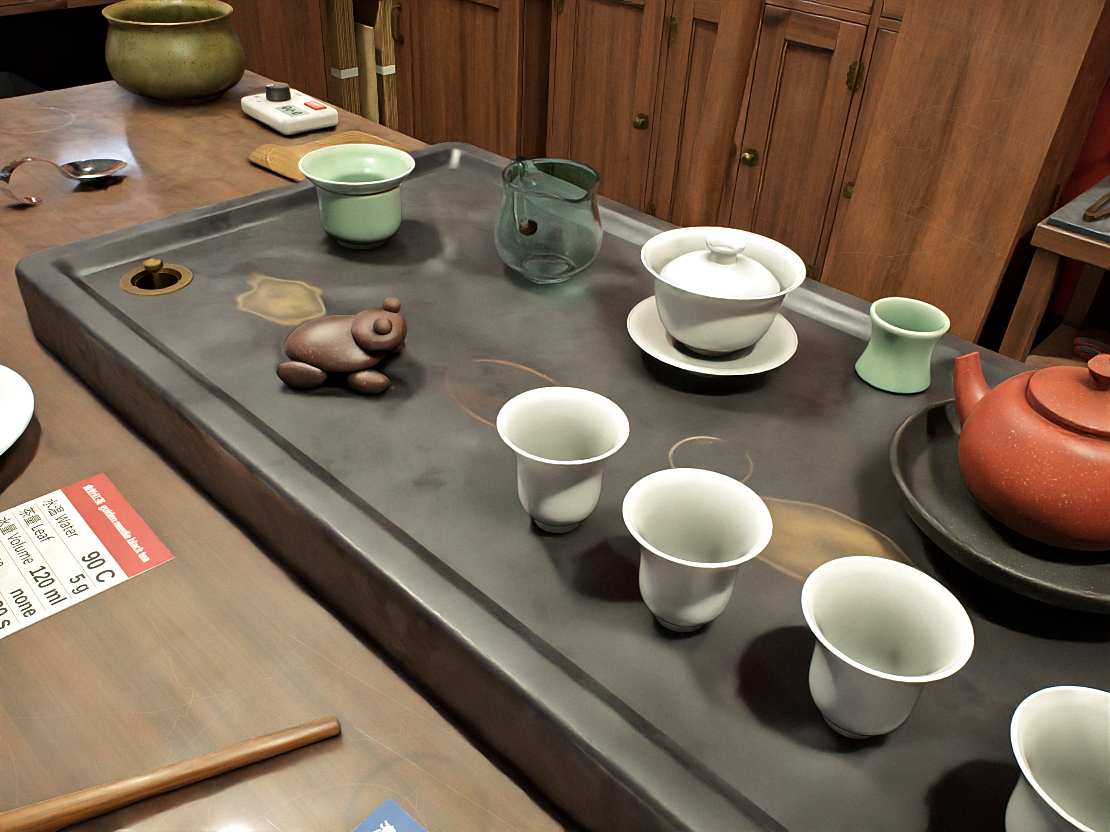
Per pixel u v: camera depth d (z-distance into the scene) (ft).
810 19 5.895
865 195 2.458
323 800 1.216
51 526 1.607
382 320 1.702
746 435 1.706
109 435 1.828
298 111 3.293
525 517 1.491
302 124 3.272
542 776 1.208
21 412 1.766
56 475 1.722
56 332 1.976
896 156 2.374
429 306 2.047
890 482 1.612
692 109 6.795
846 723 1.130
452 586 1.306
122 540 1.587
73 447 1.792
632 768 1.082
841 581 1.171
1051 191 6.161
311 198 2.466
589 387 1.812
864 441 1.709
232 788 1.223
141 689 1.344
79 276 2.078
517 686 1.173
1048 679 1.271
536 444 1.470
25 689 1.334
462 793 1.234
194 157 3.073
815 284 2.140
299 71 8.188
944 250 2.356
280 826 1.183
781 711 1.206
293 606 1.488
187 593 1.499
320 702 1.340
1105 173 6.216
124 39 3.323
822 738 1.175
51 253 2.081
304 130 3.290
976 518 1.441
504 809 1.218
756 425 1.734
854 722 1.122
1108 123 6.091
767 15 6.085
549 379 1.829
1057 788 1.065
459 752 1.284
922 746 1.173
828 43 5.874
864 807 1.099
